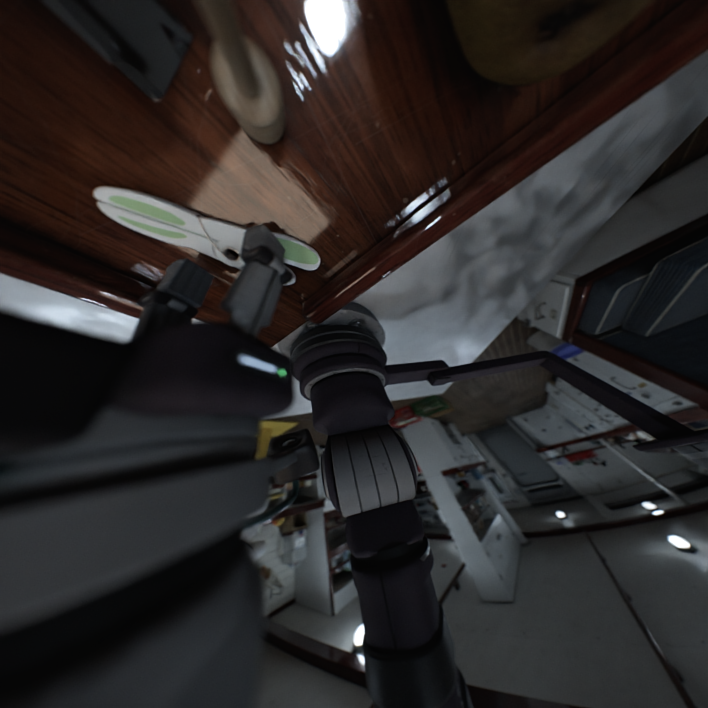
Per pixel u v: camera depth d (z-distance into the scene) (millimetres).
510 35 55
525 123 98
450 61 79
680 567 1473
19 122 71
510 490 4413
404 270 261
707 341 721
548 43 59
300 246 114
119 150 80
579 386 268
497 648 1207
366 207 113
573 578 1671
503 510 2768
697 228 578
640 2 50
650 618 1164
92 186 86
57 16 58
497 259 277
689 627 1059
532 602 1513
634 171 219
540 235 260
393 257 115
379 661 87
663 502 2567
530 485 4325
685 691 769
